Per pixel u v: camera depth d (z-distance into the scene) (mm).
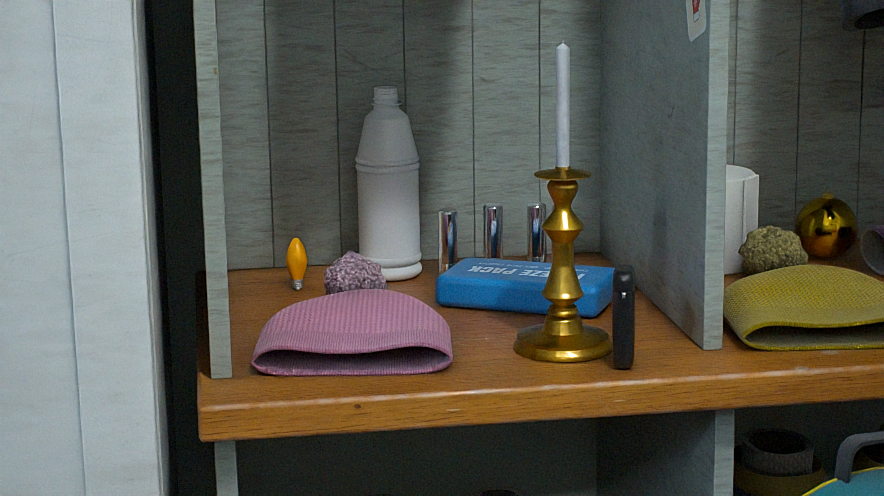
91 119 1248
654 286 1643
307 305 1527
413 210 1741
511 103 1813
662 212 1601
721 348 1493
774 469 1740
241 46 1756
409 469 1901
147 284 1283
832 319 1500
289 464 1879
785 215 1888
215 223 1400
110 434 1304
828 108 1867
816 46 1849
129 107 1250
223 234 1403
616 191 1776
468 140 1815
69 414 1302
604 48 1797
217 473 1407
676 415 1587
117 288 1280
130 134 1255
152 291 1320
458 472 1911
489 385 1403
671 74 1548
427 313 1520
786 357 1467
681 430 1572
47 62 1240
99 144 1253
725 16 1425
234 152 1780
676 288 1566
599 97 1826
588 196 1849
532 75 1809
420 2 1774
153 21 1748
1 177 1254
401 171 1720
